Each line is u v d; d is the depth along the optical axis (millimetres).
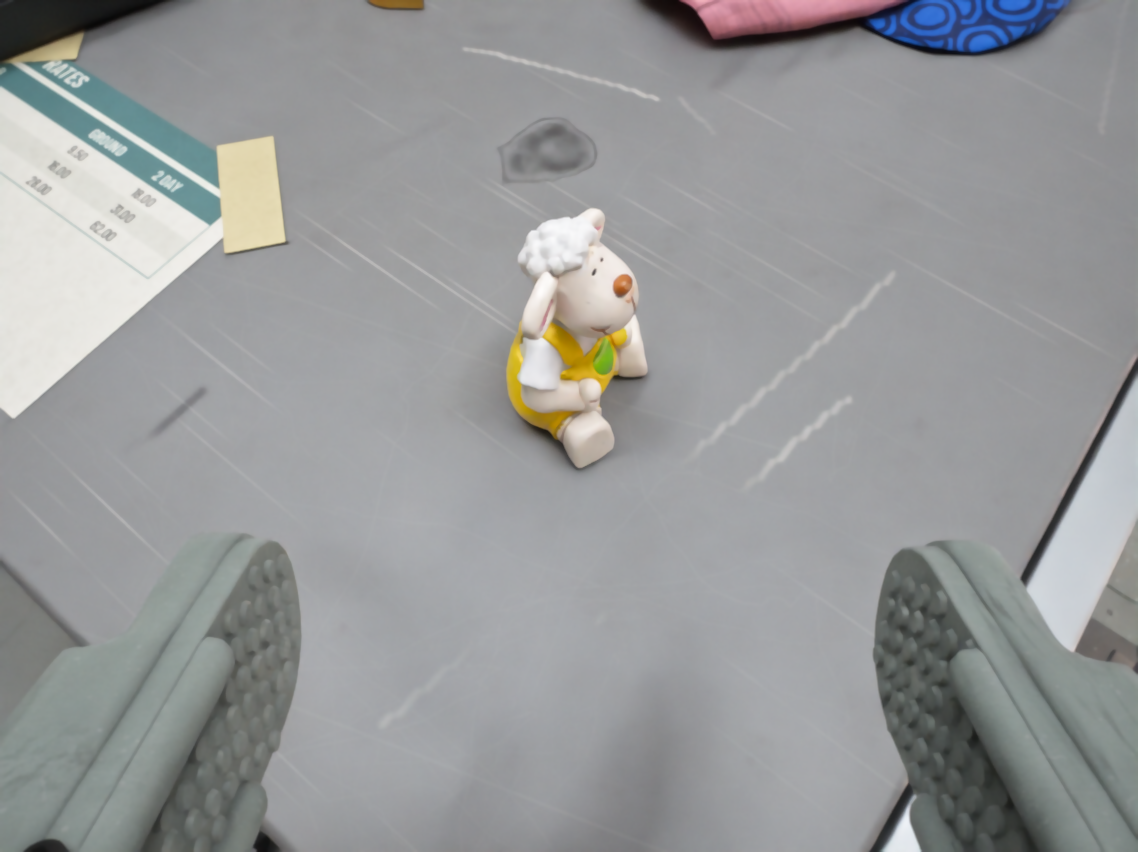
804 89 285
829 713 191
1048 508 214
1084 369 234
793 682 194
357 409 227
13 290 244
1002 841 82
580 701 192
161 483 216
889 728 111
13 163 267
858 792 183
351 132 274
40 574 205
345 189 263
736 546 209
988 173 268
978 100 283
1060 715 78
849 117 279
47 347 235
